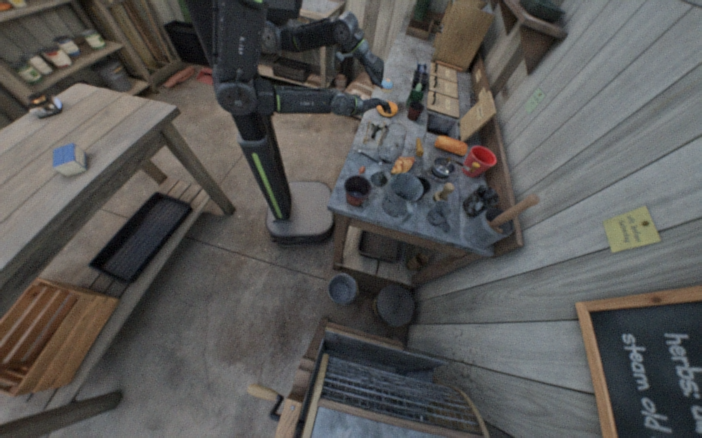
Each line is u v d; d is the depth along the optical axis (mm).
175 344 1077
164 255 1095
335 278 1264
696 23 312
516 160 746
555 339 439
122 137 707
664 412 245
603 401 311
